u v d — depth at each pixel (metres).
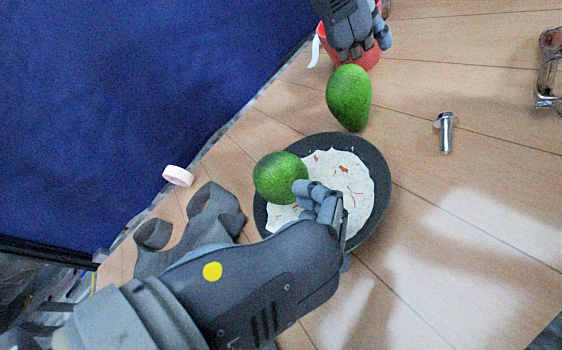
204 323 0.076
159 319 0.066
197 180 0.528
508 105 0.245
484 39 0.304
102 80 0.429
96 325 0.060
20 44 0.353
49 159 0.445
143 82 0.472
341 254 0.115
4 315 0.957
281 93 0.523
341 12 0.247
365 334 0.211
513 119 0.236
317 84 0.462
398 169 0.276
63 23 0.372
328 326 0.231
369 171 0.262
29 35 0.355
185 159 0.588
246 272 0.087
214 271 0.084
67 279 2.407
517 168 0.213
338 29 0.260
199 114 0.566
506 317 0.171
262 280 0.089
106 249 0.587
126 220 0.615
